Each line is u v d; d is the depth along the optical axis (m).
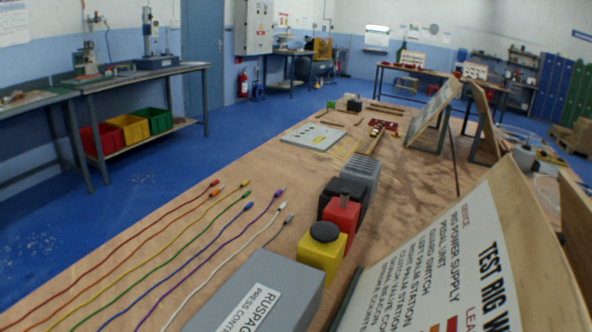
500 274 0.193
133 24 2.641
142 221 0.615
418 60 4.826
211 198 0.727
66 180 2.197
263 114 4.222
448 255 0.291
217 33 3.897
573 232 0.259
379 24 7.365
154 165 2.580
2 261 1.233
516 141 1.348
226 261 0.528
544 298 0.136
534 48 5.605
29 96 1.617
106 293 0.419
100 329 0.351
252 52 4.396
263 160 0.948
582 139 3.493
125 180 2.291
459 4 6.155
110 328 0.360
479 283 0.210
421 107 5.445
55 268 1.306
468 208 0.326
